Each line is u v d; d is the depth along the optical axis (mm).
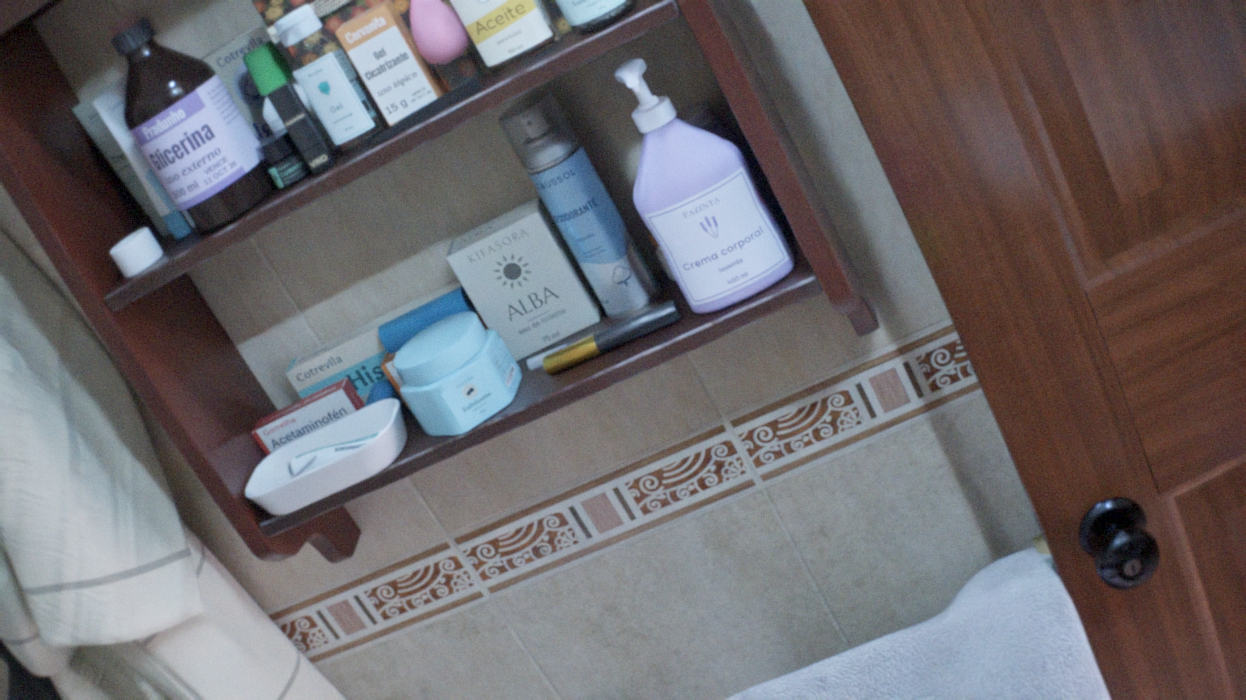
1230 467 1172
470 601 1414
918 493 1341
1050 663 1168
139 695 1414
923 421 1306
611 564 1388
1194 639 1248
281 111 1046
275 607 1429
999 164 1055
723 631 1419
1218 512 1191
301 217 1239
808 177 1169
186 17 1160
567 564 1390
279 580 1413
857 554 1373
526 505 1361
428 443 1168
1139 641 1248
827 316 1263
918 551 1370
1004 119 1040
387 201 1230
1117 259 1092
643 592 1401
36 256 1263
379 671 1460
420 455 1160
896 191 1066
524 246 1186
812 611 1405
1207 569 1222
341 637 1442
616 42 1004
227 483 1181
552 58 1012
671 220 1075
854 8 1006
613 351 1144
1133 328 1112
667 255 1100
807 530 1363
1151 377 1131
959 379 1286
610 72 1173
